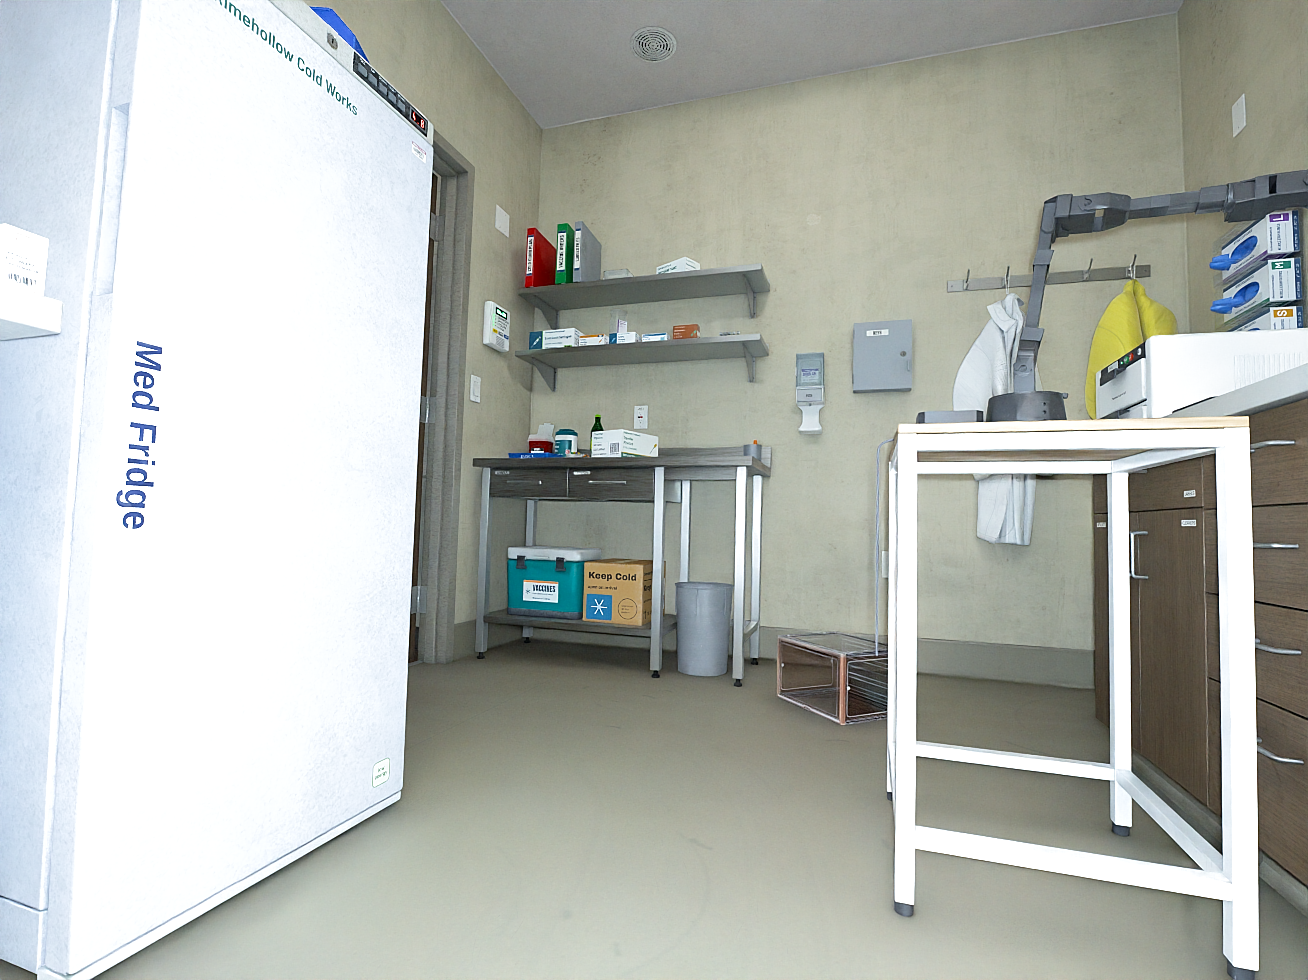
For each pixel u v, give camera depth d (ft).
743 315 9.739
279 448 3.355
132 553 2.667
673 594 9.809
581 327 10.601
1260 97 6.448
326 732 3.665
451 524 8.657
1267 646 3.094
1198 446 2.913
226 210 3.054
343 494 3.780
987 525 8.204
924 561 8.713
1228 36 7.006
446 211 8.953
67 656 2.558
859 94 9.392
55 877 2.503
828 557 9.118
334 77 3.675
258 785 3.243
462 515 8.956
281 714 3.375
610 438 8.581
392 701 4.191
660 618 8.111
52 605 2.602
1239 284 6.354
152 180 2.726
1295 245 5.838
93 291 2.652
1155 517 4.520
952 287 8.805
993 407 3.811
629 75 9.711
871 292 9.161
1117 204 3.528
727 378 9.756
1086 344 8.259
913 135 9.112
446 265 8.892
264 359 3.264
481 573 8.966
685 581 9.391
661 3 8.331
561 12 8.521
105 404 2.578
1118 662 4.156
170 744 2.819
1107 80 8.366
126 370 2.639
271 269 3.297
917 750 4.524
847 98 9.445
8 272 2.409
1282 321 5.836
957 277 8.808
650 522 10.001
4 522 2.741
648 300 10.145
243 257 3.144
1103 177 8.313
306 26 3.496
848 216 9.332
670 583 9.835
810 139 9.583
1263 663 3.281
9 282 2.412
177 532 2.848
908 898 3.185
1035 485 8.162
